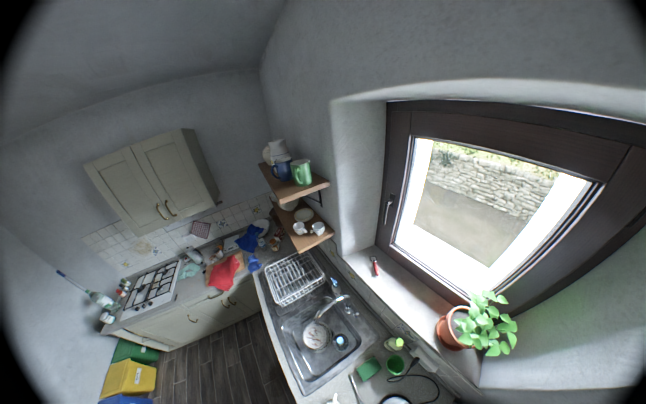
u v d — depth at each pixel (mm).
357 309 731
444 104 308
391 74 217
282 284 911
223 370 788
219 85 831
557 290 151
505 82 103
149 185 602
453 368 279
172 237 984
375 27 188
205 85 771
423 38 144
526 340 167
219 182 1134
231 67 785
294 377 433
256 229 1338
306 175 538
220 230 1279
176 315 731
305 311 760
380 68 228
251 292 1142
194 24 302
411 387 353
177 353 798
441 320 424
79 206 402
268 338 1127
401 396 325
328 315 837
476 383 209
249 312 1217
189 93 726
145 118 596
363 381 410
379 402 322
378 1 154
